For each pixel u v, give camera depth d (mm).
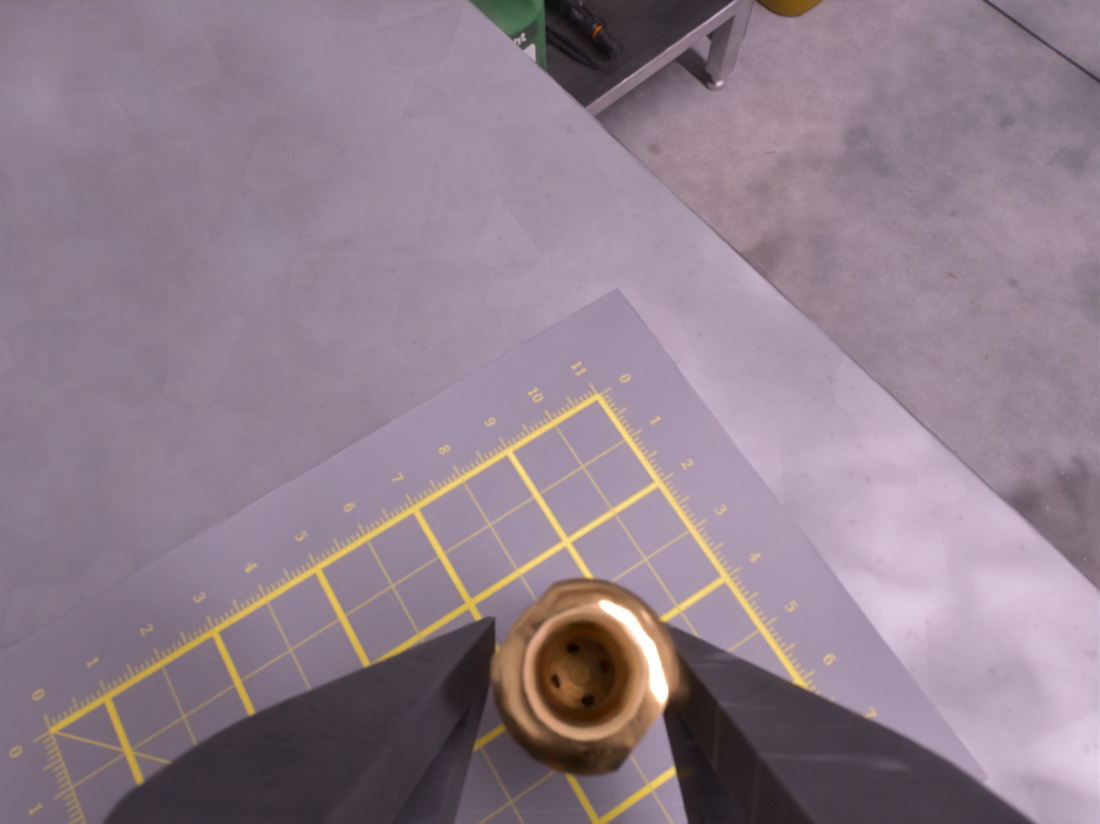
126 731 163
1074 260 1188
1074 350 1140
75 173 217
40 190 215
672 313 195
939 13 1359
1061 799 156
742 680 104
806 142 1280
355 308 199
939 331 1158
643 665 88
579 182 209
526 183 210
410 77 223
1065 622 167
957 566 172
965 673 164
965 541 173
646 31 1117
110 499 184
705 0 1132
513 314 197
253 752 79
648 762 157
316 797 70
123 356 197
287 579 172
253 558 174
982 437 1101
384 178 212
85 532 182
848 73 1323
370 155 215
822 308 1178
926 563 172
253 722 86
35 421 192
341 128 218
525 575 171
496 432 182
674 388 184
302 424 189
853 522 176
